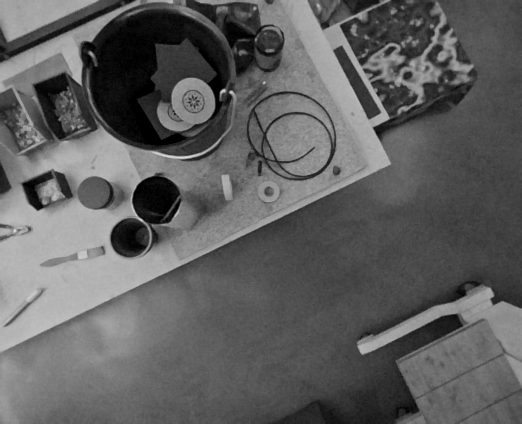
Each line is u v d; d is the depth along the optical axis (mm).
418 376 1224
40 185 807
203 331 1625
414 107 1445
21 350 1615
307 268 1650
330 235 1663
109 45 578
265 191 805
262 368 1612
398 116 1465
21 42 830
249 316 1631
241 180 807
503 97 1722
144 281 805
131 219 736
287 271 1649
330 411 1597
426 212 1674
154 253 810
